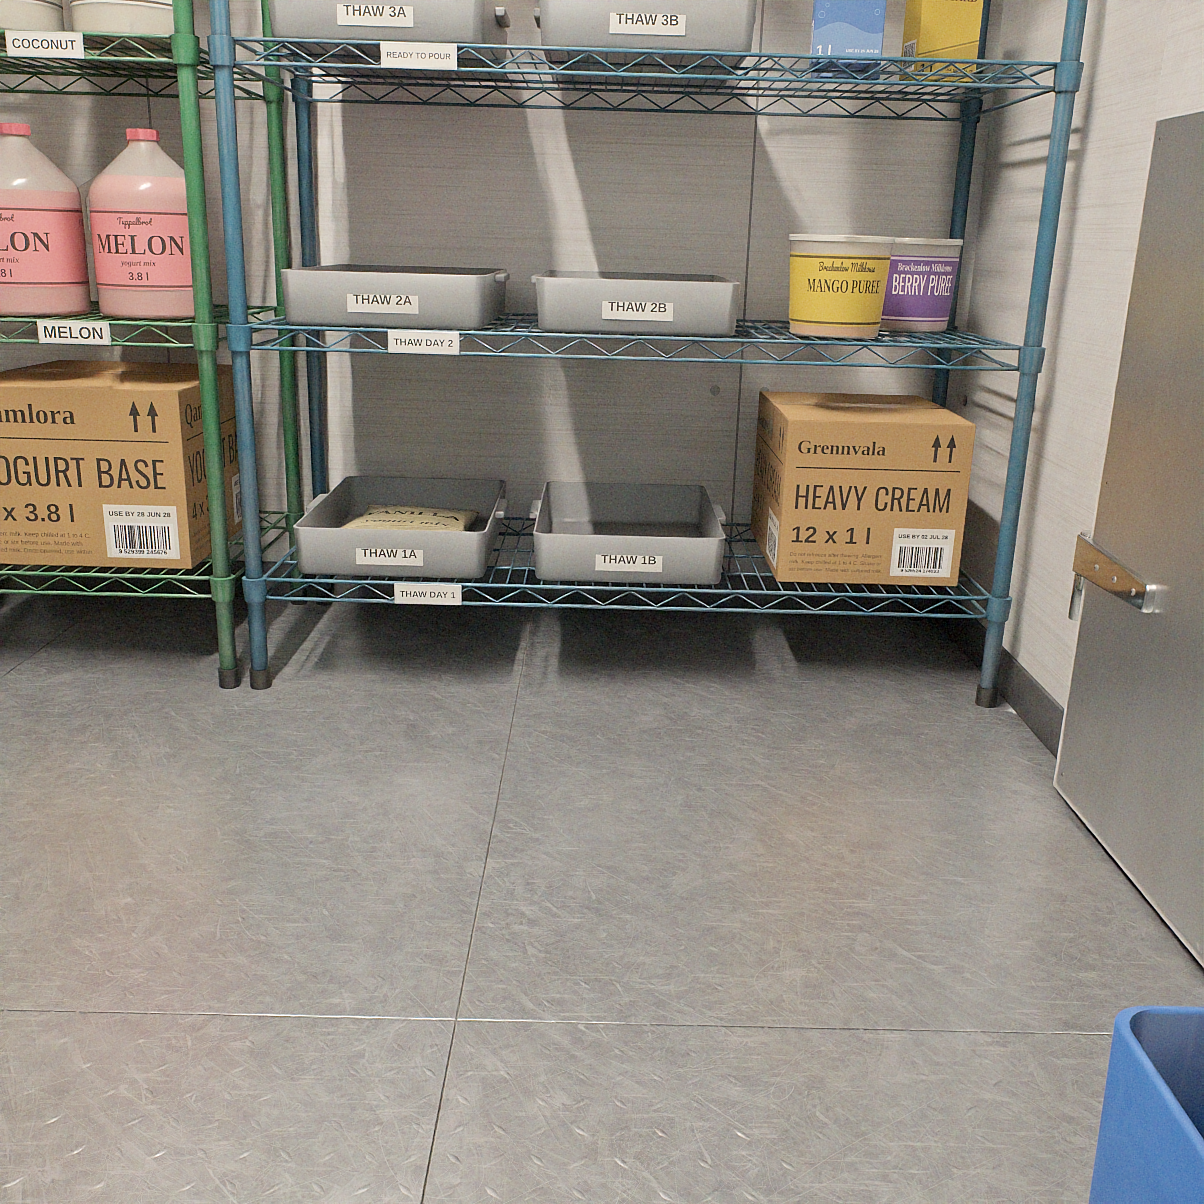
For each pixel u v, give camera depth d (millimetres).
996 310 1955
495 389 2146
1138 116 1452
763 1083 989
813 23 1624
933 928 1222
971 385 2076
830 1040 1045
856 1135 934
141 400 1718
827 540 1797
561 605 1772
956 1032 1060
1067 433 1646
